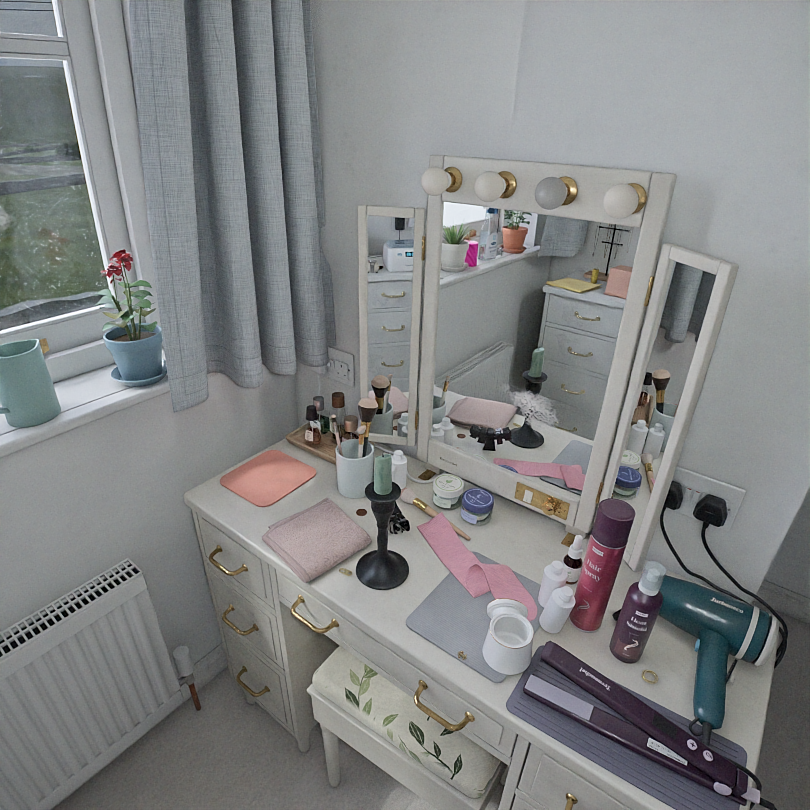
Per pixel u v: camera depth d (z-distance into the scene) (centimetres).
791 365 72.4
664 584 81.9
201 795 124.5
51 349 107.3
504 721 70.4
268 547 97.3
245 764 131.7
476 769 90.0
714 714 66.9
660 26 67.0
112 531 113.4
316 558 92.3
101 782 125.5
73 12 91.0
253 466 119.4
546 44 76.5
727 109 66.1
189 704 145.5
